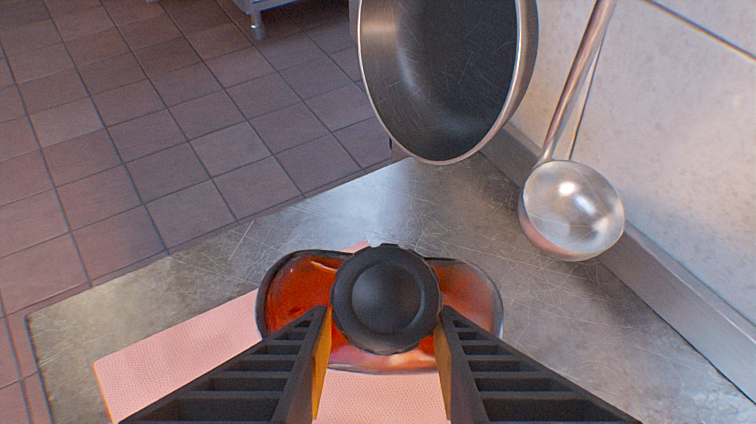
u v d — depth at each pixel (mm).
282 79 2302
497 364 155
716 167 432
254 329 507
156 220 1822
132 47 2449
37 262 1715
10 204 1865
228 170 1967
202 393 134
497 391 135
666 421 455
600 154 525
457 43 481
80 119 2141
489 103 465
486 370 155
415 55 522
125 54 2417
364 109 2179
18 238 1774
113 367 484
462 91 486
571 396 133
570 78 368
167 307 523
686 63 421
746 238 433
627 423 120
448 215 595
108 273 1692
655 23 430
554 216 447
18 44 2464
